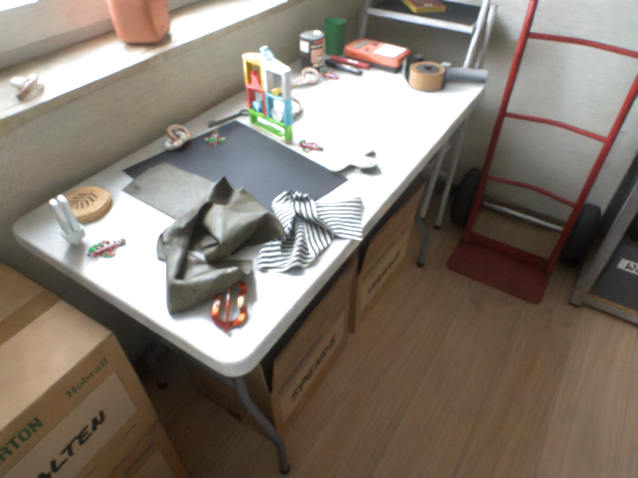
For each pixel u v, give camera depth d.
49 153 0.956
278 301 0.748
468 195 1.837
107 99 1.026
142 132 1.142
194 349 0.687
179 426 1.343
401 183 1.001
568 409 1.388
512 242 1.944
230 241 0.801
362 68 1.455
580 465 1.265
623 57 1.508
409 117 1.219
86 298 1.184
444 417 1.368
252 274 0.792
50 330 0.798
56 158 0.974
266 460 1.273
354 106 1.265
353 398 1.412
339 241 0.856
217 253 0.794
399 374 1.475
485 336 1.586
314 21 1.596
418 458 1.279
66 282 1.112
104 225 0.886
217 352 0.675
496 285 1.755
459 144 1.739
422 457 1.281
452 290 1.742
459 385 1.447
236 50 1.319
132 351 1.416
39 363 0.749
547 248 1.918
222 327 0.707
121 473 0.962
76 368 0.750
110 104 1.037
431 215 2.076
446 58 1.832
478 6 1.644
